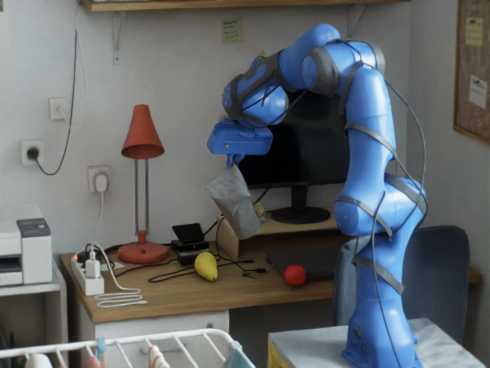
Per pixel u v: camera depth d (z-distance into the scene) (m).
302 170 4.002
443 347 3.104
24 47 3.868
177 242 3.997
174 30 4.000
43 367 2.422
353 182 2.936
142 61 3.988
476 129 3.795
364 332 2.980
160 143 3.776
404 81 4.275
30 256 3.630
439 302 3.381
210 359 3.600
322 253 3.891
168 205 4.107
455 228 3.360
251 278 3.747
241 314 4.260
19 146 3.922
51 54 3.897
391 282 2.978
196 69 4.047
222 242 4.042
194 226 4.036
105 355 3.502
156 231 4.112
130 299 3.548
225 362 2.560
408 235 2.991
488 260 3.793
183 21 4.003
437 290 3.368
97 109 3.974
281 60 3.199
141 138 3.746
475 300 3.890
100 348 2.678
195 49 4.033
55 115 3.911
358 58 3.023
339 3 3.915
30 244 3.623
